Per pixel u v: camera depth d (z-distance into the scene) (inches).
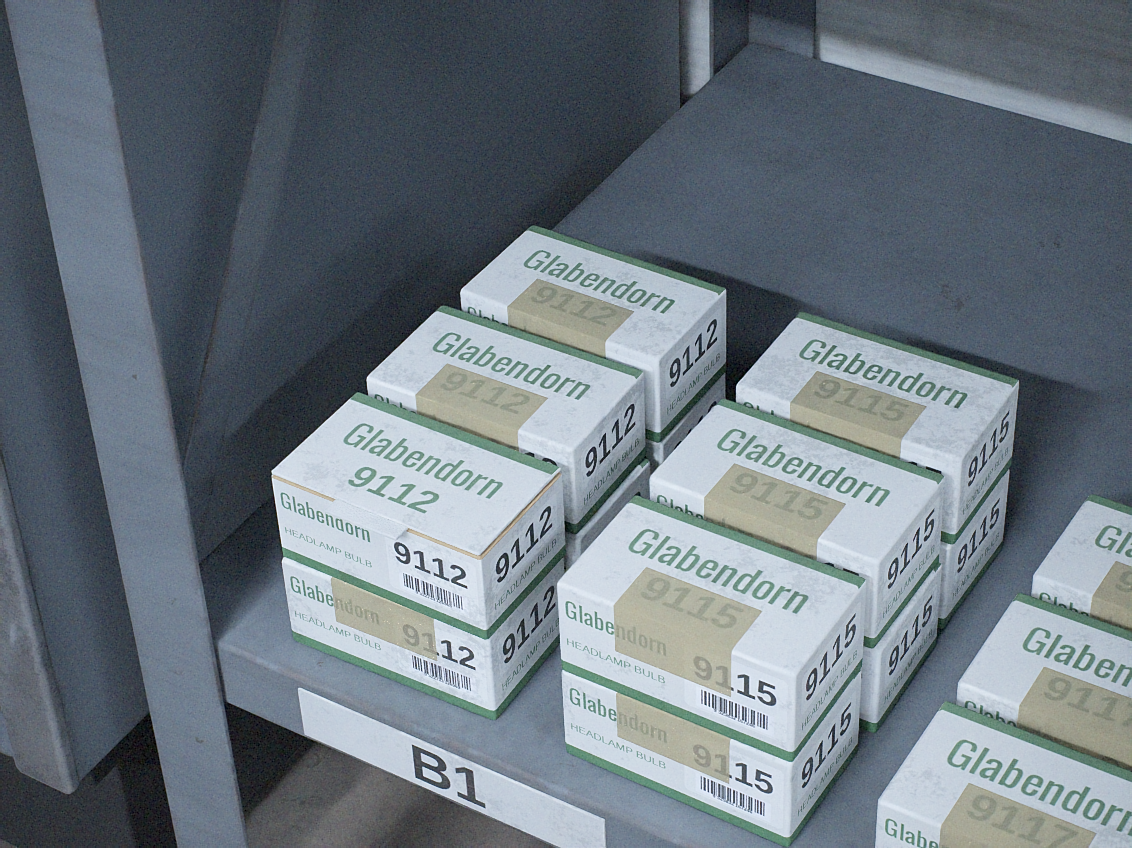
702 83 46.77
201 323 35.10
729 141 42.37
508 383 32.49
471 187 40.59
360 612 31.91
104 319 30.09
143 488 31.71
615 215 40.74
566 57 42.03
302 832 43.02
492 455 31.35
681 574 29.47
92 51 27.37
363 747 32.57
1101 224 40.01
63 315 32.32
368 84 36.95
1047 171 41.28
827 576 29.35
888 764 30.97
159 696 34.41
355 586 31.70
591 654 29.86
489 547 30.11
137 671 36.42
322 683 32.47
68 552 34.03
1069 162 41.46
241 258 33.01
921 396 31.95
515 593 31.08
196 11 32.78
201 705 33.95
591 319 33.51
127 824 39.77
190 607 32.70
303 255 36.85
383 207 38.40
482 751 31.41
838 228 40.20
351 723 32.40
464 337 33.32
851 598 29.06
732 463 31.04
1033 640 30.48
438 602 30.90
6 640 34.20
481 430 32.07
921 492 30.47
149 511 31.94
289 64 32.59
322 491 30.94
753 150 42.12
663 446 33.81
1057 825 28.12
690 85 46.96
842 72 44.00
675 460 31.13
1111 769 28.77
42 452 32.83
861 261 39.46
